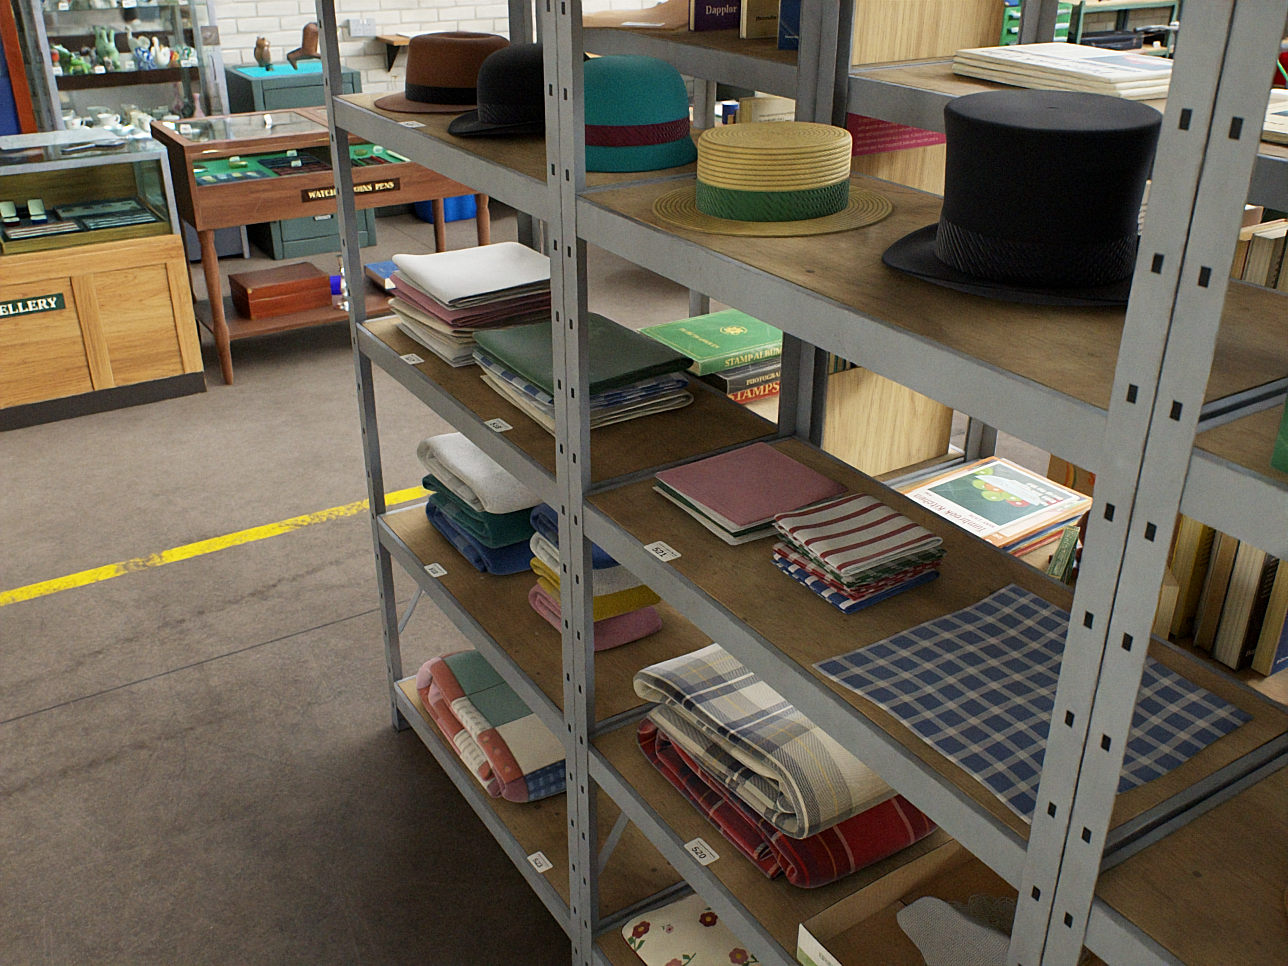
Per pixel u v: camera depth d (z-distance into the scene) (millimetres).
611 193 1599
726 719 1730
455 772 2597
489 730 2518
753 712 1748
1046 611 1514
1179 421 891
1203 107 819
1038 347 1087
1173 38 9723
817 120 1770
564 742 2042
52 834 2581
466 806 2663
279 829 2597
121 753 2818
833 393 2066
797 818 1609
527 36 2435
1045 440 1007
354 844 2558
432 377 2207
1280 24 763
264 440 4364
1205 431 925
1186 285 861
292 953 2300
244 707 2975
